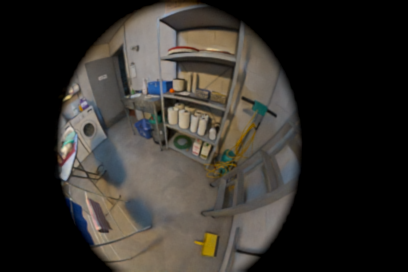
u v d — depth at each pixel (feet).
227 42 1.775
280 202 0.838
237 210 1.482
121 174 4.014
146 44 3.153
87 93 4.289
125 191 3.408
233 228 2.235
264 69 1.527
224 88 2.980
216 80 2.971
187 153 4.692
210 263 1.587
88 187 3.033
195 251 1.968
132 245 1.919
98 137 5.406
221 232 2.336
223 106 2.364
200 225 2.630
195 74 2.920
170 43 2.761
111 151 5.168
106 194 3.092
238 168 2.239
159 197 3.410
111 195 3.125
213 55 1.558
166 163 4.689
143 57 3.792
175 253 1.934
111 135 6.571
